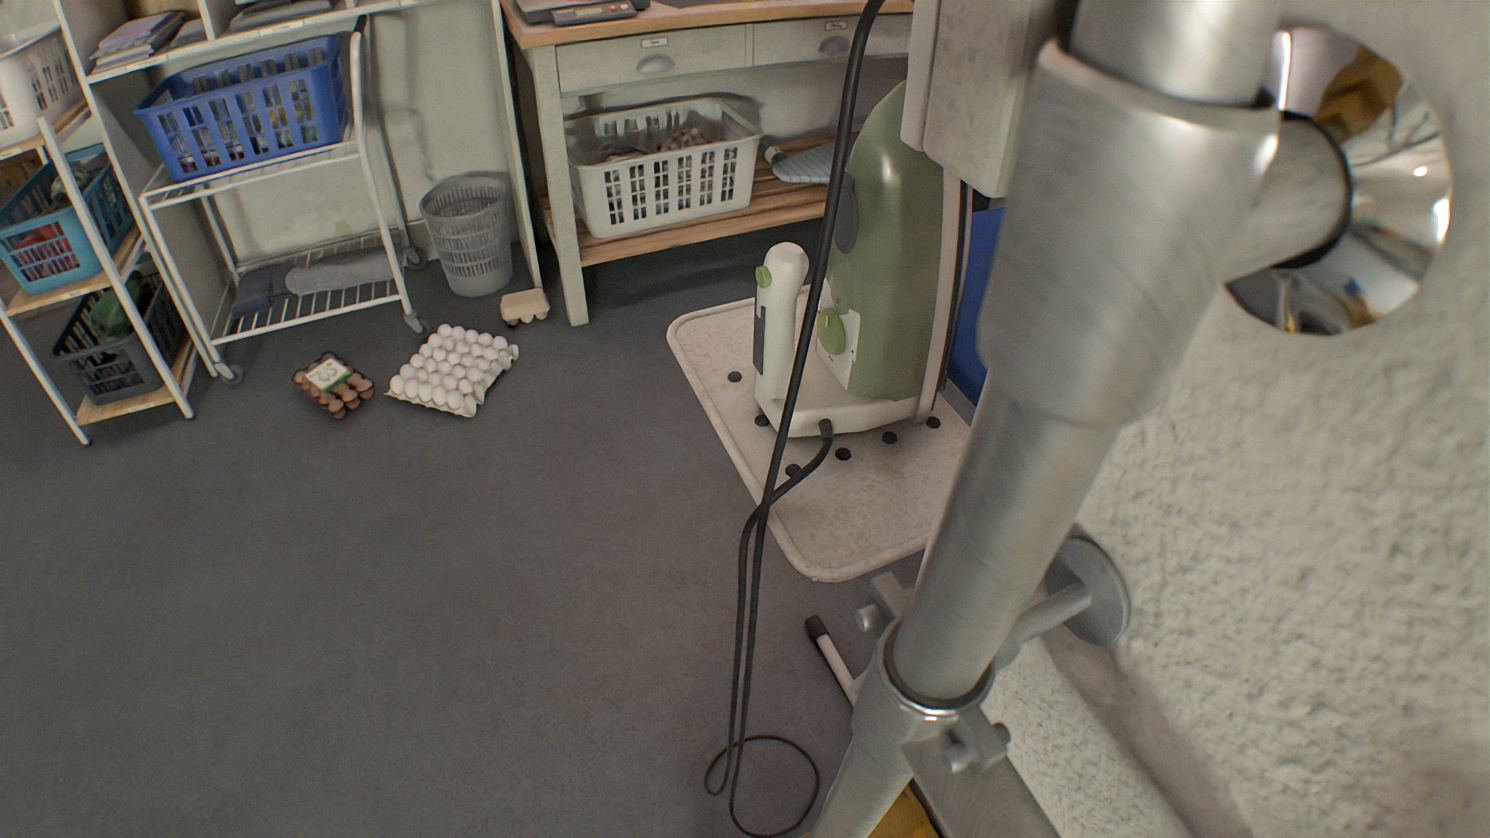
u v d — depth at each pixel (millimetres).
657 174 2020
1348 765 99
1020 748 218
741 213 2217
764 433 581
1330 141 87
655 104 2409
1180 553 142
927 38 214
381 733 1115
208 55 1733
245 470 1613
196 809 945
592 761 1102
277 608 1306
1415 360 87
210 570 1365
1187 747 142
